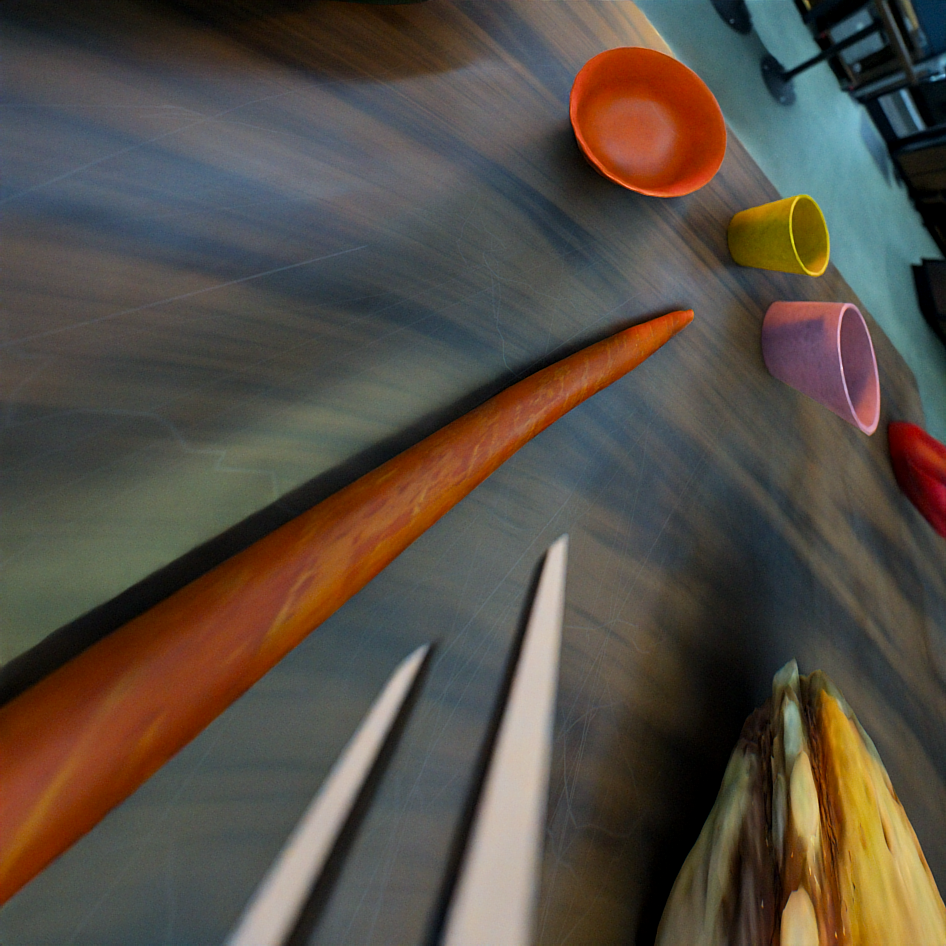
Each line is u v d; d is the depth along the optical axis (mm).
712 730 178
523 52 188
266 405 113
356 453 119
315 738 115
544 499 144
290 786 113
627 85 218
